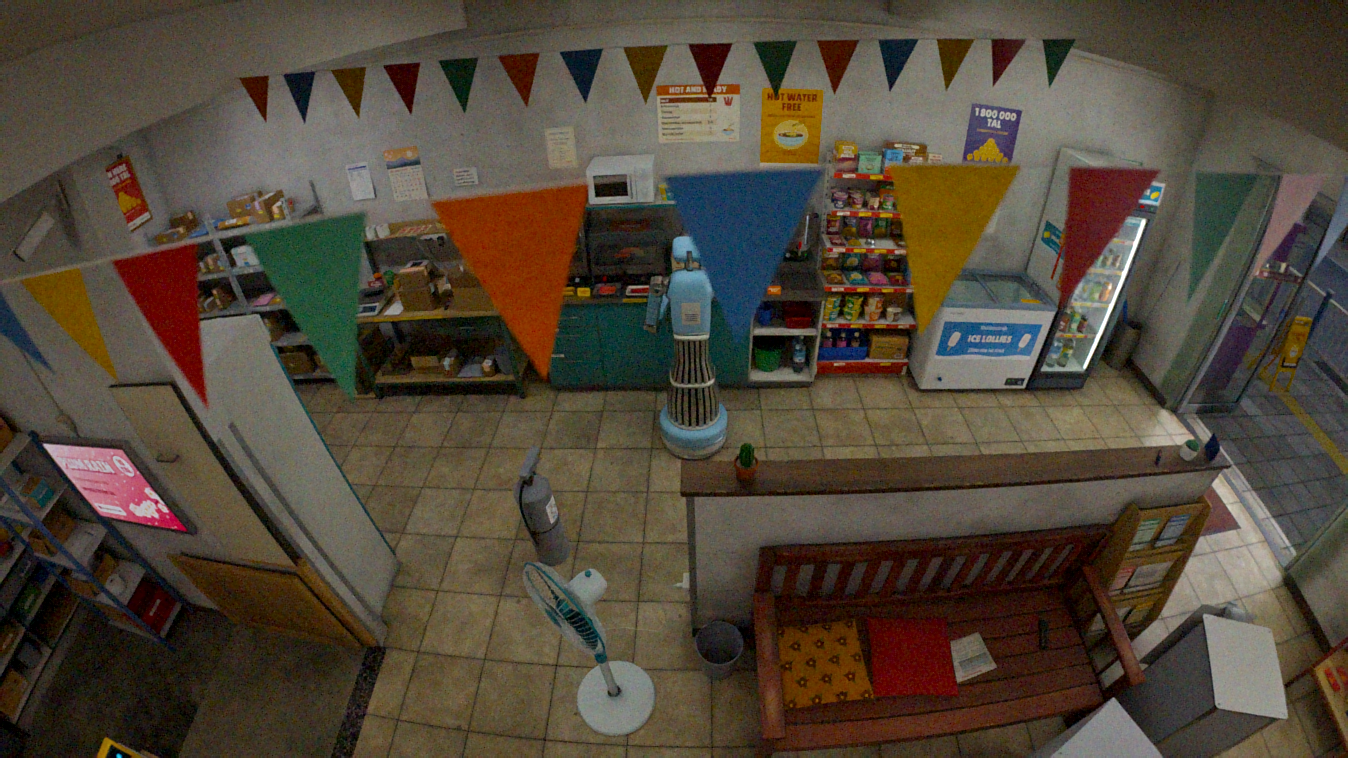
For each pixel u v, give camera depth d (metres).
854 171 3.455
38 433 1.669
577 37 3.129
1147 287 4.105
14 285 1.143
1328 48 0.510
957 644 2.245
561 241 0.426
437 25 2.649
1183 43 0.907
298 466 2.206
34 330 1.277
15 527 2.137
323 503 2.380
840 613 2.426
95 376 1.425
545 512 2.809
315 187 3.724
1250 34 0.695
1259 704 1.316
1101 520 2.142
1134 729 1.413
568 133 3.555
